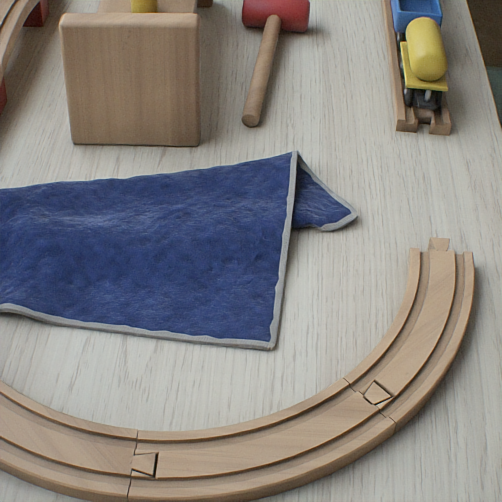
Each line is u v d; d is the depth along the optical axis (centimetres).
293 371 53.6
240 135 69.6
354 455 48.6
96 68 63.0
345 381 51.7
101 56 62.3
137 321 55.6
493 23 171.3
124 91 64.5
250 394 52.3
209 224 60.5
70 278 57.5
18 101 72.3
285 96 73.5
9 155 67.2
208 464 47.4
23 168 66.2
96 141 67.8
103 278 57.8
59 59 76.9
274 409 51.6
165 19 60.8
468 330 56.2
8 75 75.0
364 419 49.8
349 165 67.4
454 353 53.4
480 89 75.7
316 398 50.8
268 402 51.9
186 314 56.1
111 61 62.6
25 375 52.6
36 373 52.8
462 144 69.9
